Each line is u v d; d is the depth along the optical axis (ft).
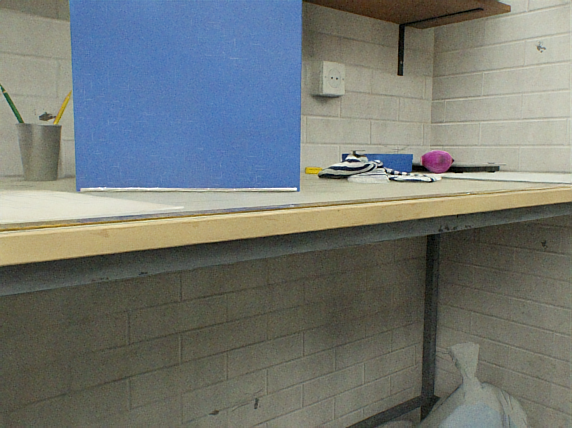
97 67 2.295
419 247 6.235
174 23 2.310
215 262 1.675
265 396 4.985
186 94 2.346
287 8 2.355
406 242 6.078
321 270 5.289
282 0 2.349
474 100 5.741
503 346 5.670
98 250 1.333
